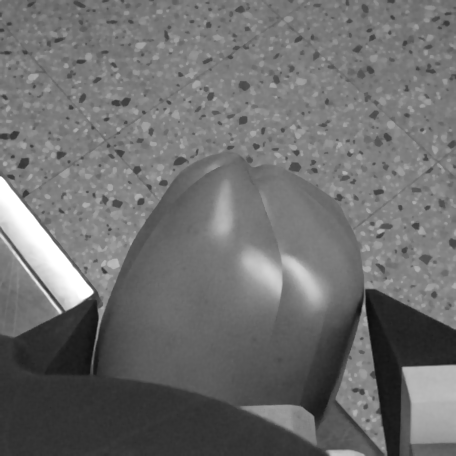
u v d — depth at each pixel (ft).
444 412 0.539
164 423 0.183
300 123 4.932
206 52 5.184
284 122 4.941
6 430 0.190
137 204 4.754
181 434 0.179
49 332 0.689
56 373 0.631
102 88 5.106
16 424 0.192
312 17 5.261
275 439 0.172
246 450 0.171
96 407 0.192
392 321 0.671
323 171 4.788
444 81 5.010
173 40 5.236
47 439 0.185
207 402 0.187
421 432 0.546
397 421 0.598
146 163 4.866
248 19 5.278
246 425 0.178
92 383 0.201
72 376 0.205
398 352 0.600
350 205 4.687
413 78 5.030
